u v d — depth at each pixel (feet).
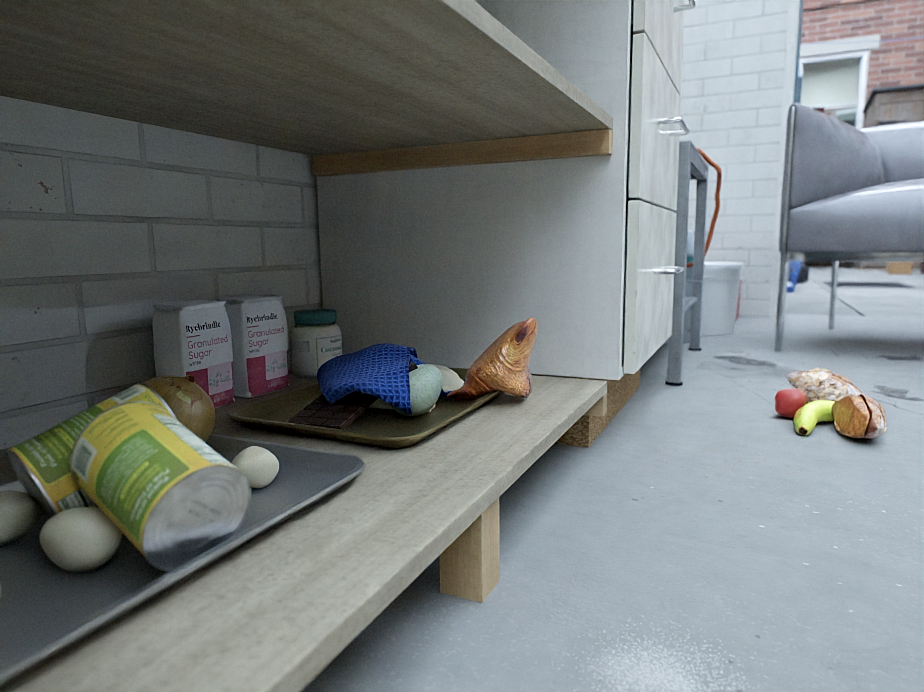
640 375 5.339
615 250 3.206
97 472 1.372
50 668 1.091
